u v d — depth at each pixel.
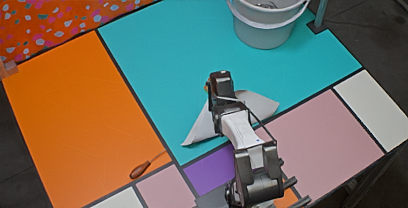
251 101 1.466
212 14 1.772
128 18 1.759
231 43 1.697
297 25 1.748
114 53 1.668
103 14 1.706
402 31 2.832
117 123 1.514
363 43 2.770
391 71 2.660
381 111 1.548
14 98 1.562
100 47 1.683
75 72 1.622
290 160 1.449
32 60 1.651
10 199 2.213
